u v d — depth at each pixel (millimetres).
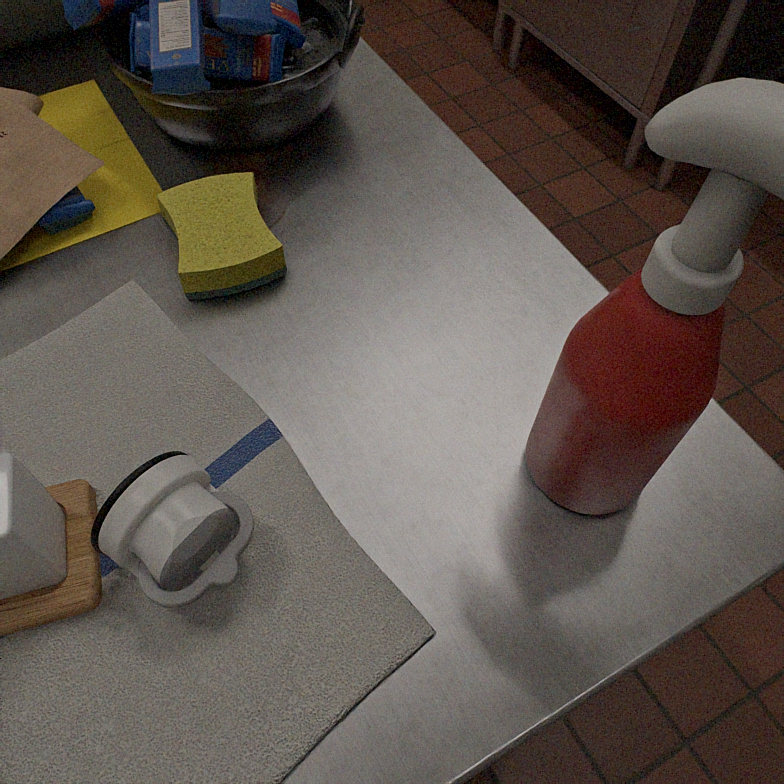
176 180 518
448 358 425
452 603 340
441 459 385
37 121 492
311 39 548
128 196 507
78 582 331
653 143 221
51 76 594
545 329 438
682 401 277
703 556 354
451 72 2140
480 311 446
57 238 482
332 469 381
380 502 370
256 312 445
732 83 205
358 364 422
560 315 444
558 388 314
